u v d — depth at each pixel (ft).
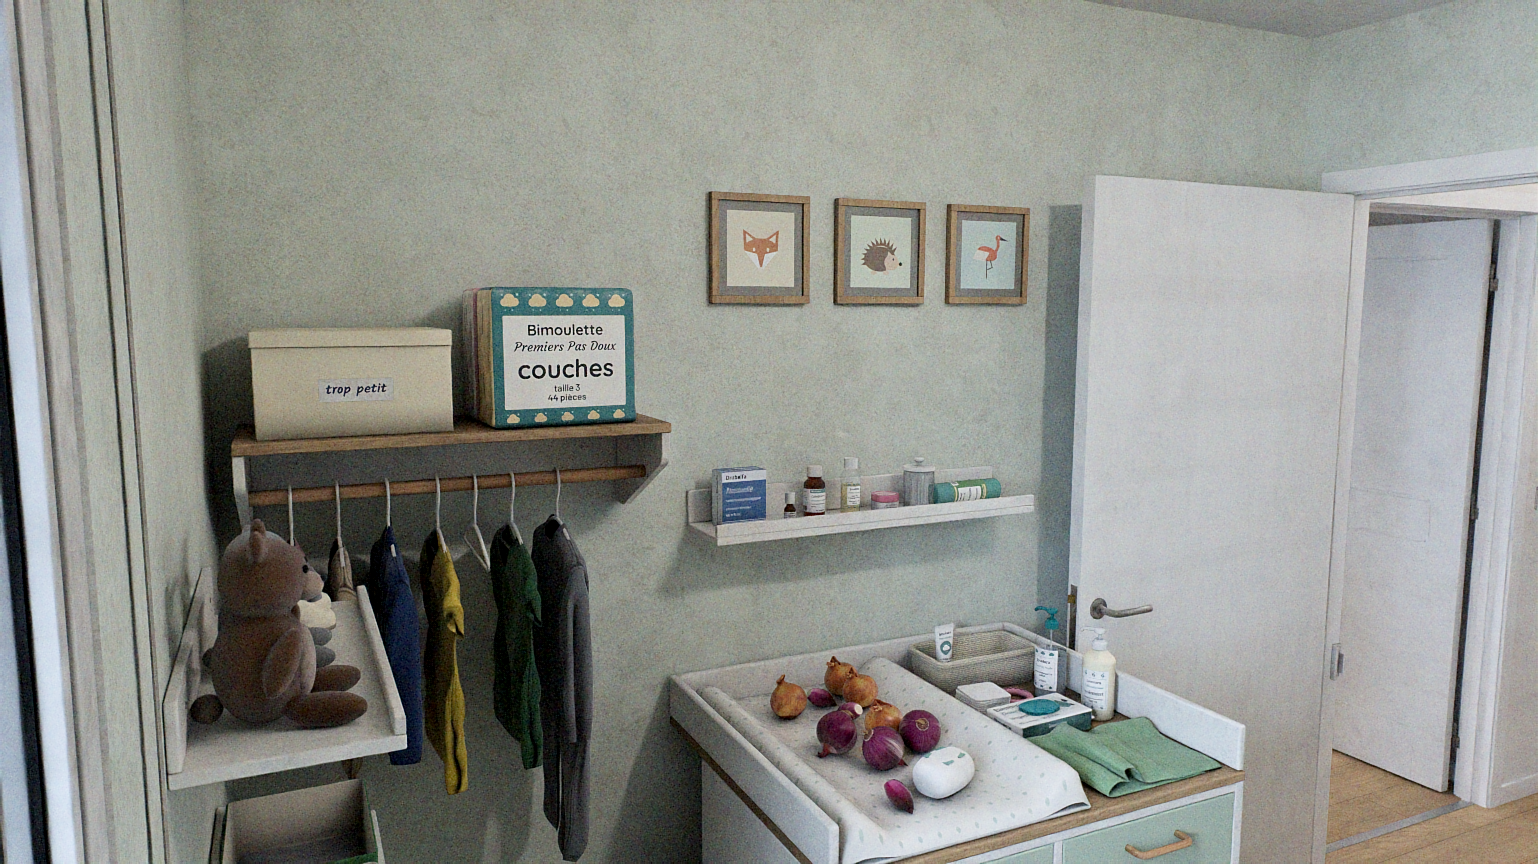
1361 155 8.998
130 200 3.025
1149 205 7.863
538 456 6.638
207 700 3.405
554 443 6.674
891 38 7.484
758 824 5.899
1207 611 8.668
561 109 6.513
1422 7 8.402
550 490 6.747
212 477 5.710
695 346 7.080
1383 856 10.859
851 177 7.464
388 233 6.151
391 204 6.141
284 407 5.214
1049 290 8.364
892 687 7.299
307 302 6.001
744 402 7.287
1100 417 7.861
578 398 5.841
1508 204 10.820
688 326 7.041
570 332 5.774
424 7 6.104
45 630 1.943
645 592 7.115
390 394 5.425
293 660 3.322
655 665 7.207
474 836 6.776
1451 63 8.287
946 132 7.775
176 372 4.066
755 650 7.541
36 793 1.960
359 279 6.108
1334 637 9.746
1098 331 7.757
